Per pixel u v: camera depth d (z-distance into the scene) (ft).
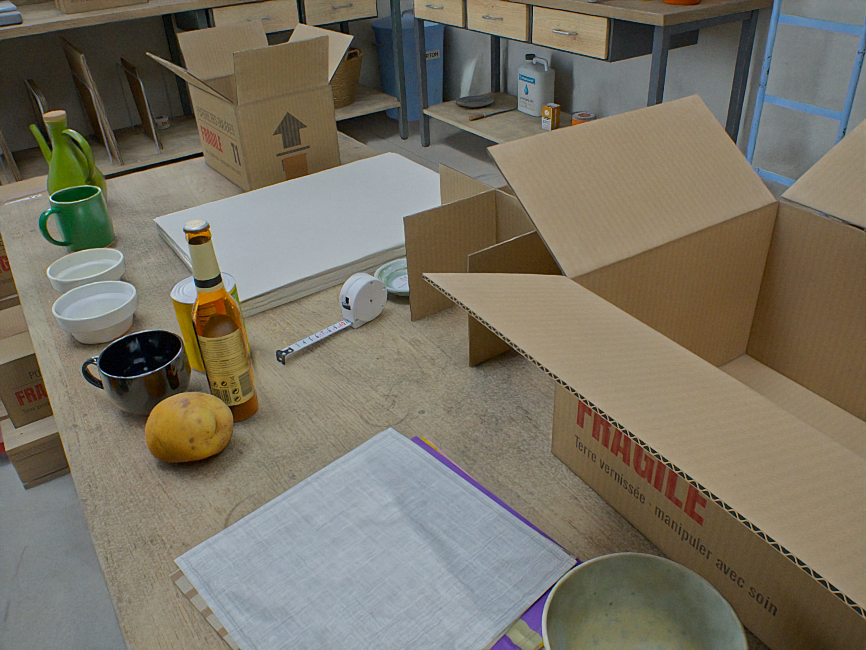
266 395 2.687
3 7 9.543
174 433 2.243
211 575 1.974
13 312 6.425
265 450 2.428
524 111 12.260
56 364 2.923
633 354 1.549
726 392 1.474
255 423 2.551
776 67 8.935
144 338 2.702
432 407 2.585
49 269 3.313
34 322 3.220
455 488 2.218
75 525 5.682
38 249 3.886
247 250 3.524
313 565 1.990
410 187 4.128
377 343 2.952
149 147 11.640
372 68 15.200
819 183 2.362
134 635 1.838
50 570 5.305
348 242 3.548
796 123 8.963
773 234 2.472
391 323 3.078
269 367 2.841
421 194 4.032
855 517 1.110
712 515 1.757
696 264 2.307
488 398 2.614
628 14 8.050
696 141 2.425
